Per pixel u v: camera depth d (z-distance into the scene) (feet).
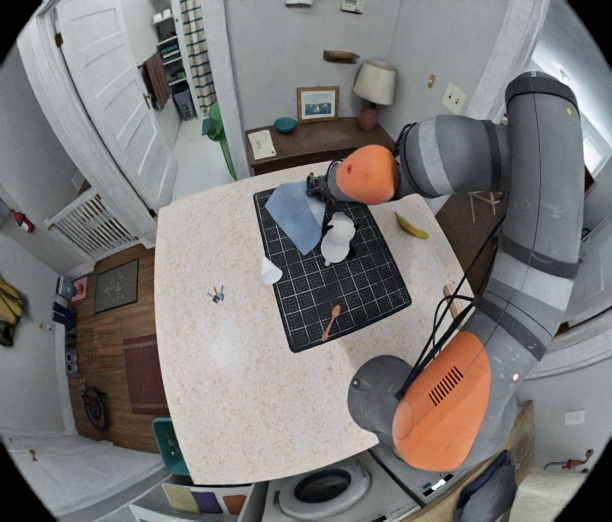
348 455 1.414
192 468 1.208
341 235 1.891
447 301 2.115
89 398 2.666
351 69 2.922
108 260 4.833
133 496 0.928
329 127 3.567
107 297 4.289
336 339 1.944
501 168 0.652
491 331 0.520
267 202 2.576
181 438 1.357
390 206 2.707
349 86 3.246
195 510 1.506
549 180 0.299
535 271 0.395
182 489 1.730
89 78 1.419
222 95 2.707
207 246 2.326
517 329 0.417
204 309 2.003
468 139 0.683
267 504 1.665
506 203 6.963
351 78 3.094
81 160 2.114
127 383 3.365
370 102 3.159
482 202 6.687
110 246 4.531
